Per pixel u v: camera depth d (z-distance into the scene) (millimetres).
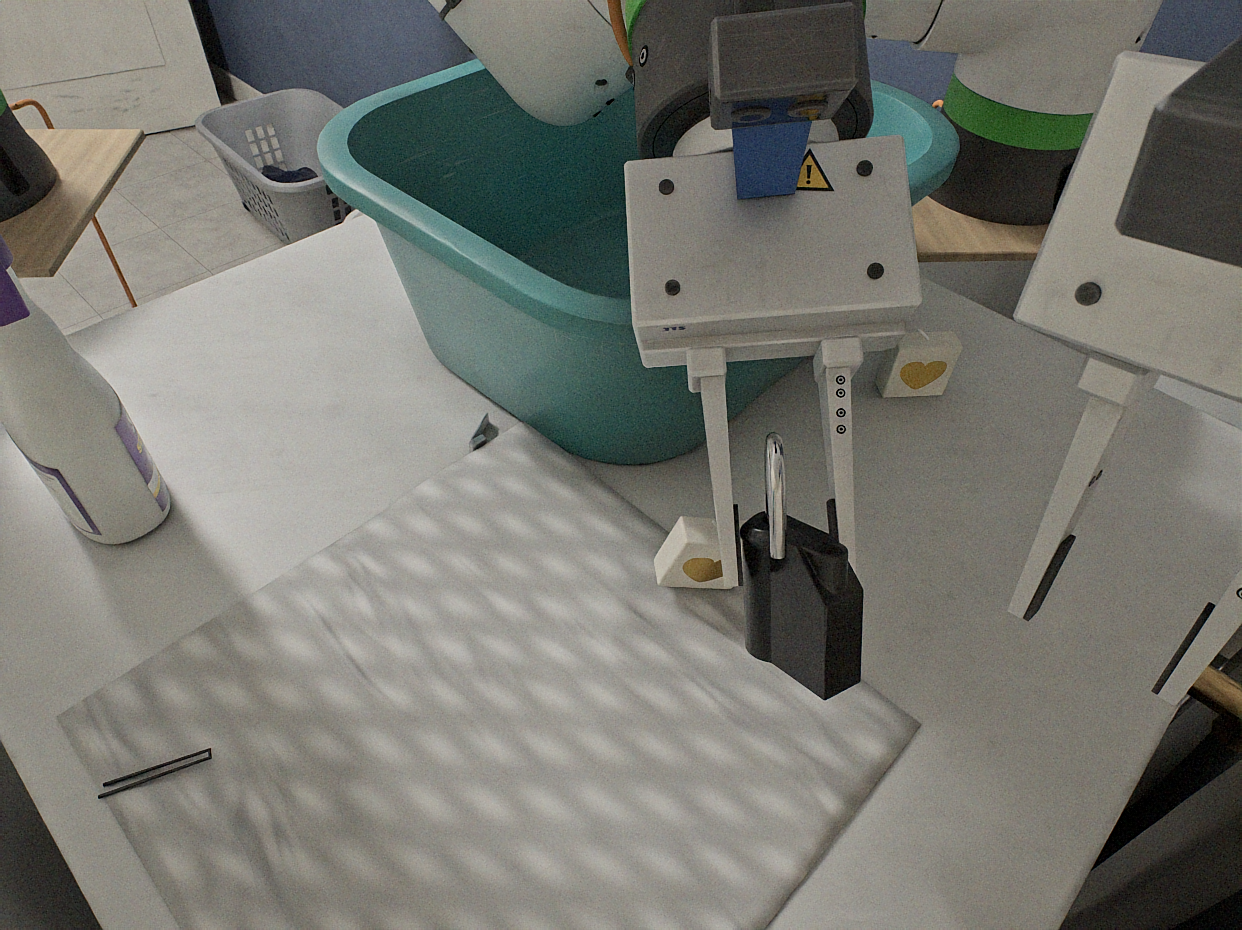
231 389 563
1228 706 542
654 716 409
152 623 436
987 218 735
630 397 462
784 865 363
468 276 425
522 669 424
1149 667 440
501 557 470
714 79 243
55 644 425
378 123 536
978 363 613
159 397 555
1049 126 680
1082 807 387
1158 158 129
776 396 579
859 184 315
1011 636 450
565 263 677
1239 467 548
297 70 2664
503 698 412
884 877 362
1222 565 490
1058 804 388
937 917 352
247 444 528
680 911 349
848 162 316
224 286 644
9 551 464
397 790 379
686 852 365
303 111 2578
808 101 253
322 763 386
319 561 465
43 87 2631
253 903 345
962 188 734
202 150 2816
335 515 491
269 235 2470
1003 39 647
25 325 391
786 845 369
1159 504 522
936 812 383
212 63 3099
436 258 438
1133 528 507
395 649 429
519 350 481
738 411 558
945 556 487
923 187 493
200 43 2774
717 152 324
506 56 450
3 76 2559
